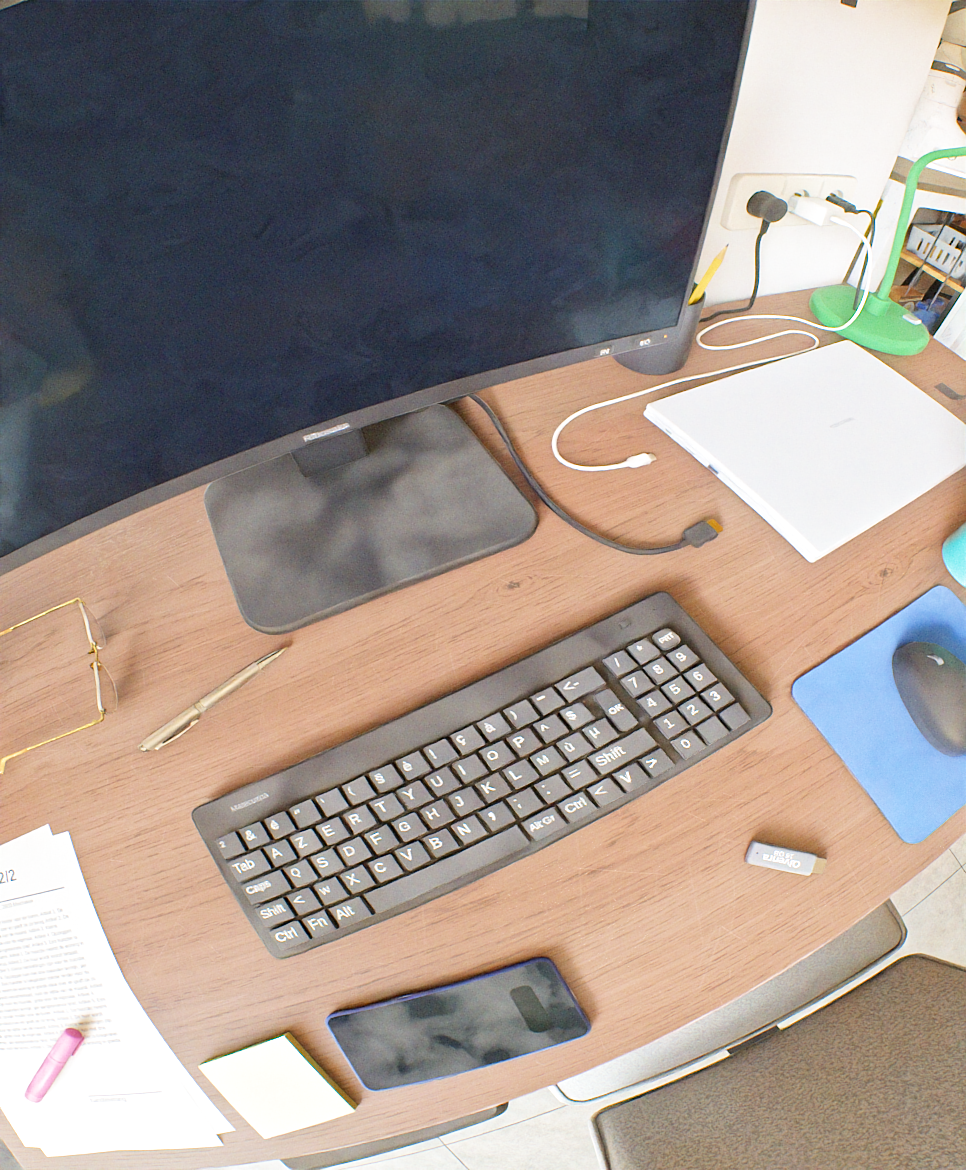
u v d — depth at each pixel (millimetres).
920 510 457
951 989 348
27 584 438
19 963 269
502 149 208
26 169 124
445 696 368
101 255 177
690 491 468
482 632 407
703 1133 295
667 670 368
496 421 501
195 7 94
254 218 196
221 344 252
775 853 314
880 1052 310
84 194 148
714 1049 445
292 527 442
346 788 333
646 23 151
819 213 474
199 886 315
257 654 401
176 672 394
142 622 416
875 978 449
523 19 140
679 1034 450
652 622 391
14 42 74
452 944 300
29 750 360
